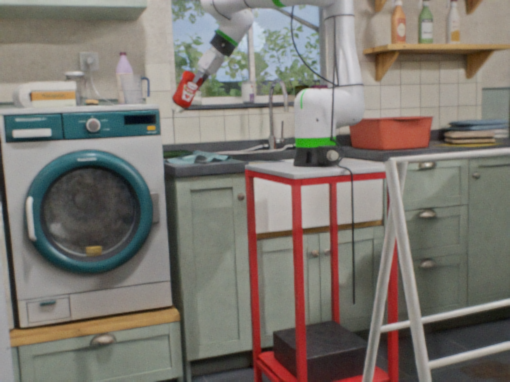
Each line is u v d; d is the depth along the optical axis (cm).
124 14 265.1
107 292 237.7
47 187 221.1
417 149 276.4
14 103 254.4
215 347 250.7
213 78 1649.6
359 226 269.0
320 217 257.2
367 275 272.2
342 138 325.3
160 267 243.5
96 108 227.1
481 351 82.1
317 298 264.1
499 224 294.1
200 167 237.2
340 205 259.6
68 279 231.7
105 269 231.7
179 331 242.4
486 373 247.6
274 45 1712.4
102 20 277.8
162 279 244.4
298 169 187.1
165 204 241.1
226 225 246.3
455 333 292.7
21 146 220.0
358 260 269.7
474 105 353.4
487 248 293.5
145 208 233.6
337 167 188.5
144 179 236.9
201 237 243.4
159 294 245.0
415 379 245.0
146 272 241.8
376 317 90.5
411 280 78.9
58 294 231.2
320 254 261.9
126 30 282.0
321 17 336.5
